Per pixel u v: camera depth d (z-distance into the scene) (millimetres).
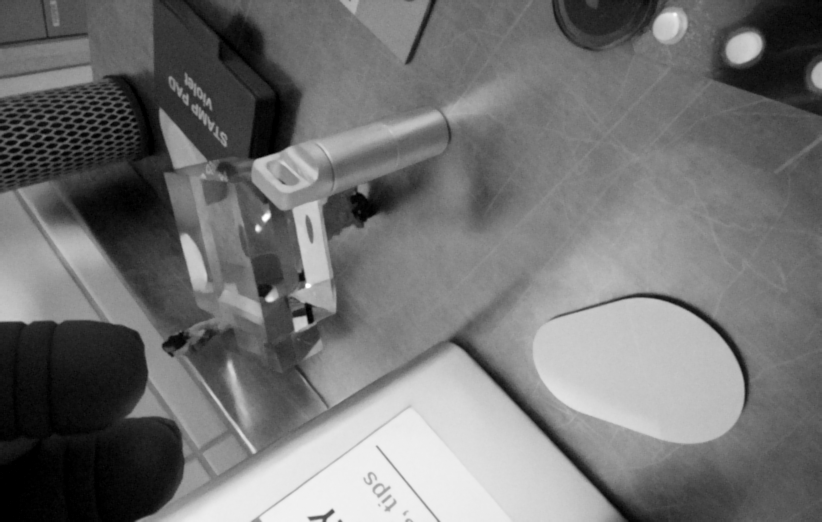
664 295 199
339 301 346
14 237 443
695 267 188
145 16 380
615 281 210
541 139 210
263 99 305
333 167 200
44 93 405
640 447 231
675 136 177
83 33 1815
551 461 252
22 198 469
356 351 354
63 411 96
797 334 174
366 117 269
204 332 347
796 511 195
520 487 239
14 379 93
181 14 328
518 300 247
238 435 378
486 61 213
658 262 196
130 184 480
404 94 248
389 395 247
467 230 252
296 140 315
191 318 419
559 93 198
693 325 193
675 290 196
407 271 291
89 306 426
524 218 228
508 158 223
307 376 414
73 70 581
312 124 300
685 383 204
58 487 107
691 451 215
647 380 214
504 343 262
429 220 266
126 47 417
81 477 108
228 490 202
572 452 258
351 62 263
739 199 171
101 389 97
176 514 193
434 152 238
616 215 200
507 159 223
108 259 433
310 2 266
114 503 110
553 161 210
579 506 242
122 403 101
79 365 96
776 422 189
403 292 300
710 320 191
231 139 330
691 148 175
